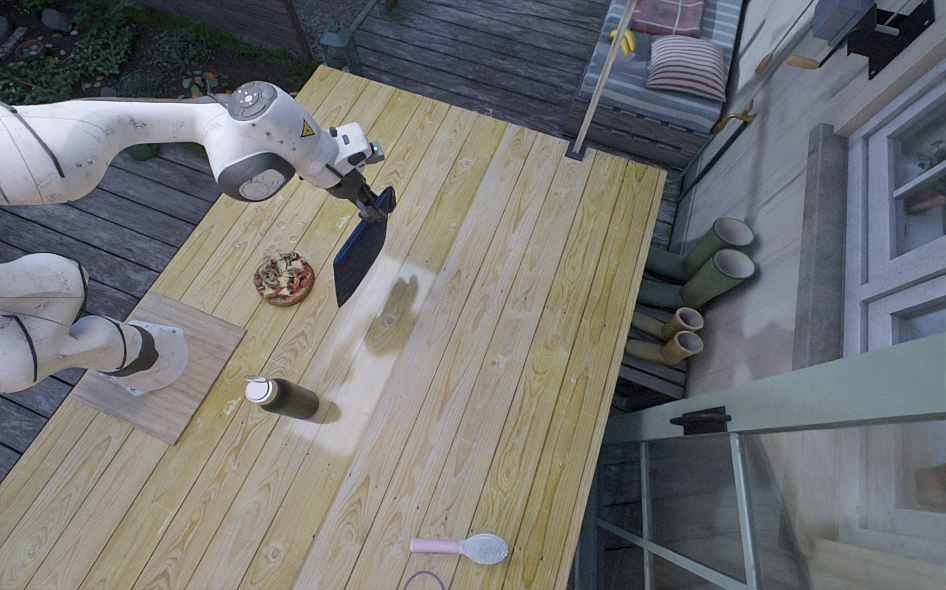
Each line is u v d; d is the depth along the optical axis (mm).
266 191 611
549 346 1059
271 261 1081
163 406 975
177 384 996
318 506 908
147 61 2685
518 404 1001
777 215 1279
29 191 451
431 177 1263
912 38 971
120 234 2176
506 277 1134
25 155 433
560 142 1326
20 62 2662
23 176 438
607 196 1247
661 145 2292
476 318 1086
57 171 455
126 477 924
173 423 960
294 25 2443
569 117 2353
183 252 1148
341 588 849
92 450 944
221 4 2488
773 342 1078
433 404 998
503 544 852
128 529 884
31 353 669
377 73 2676
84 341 765
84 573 852
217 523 892
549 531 896
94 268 2098
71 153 462
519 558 876
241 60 2703
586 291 1122
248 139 548
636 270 1150
